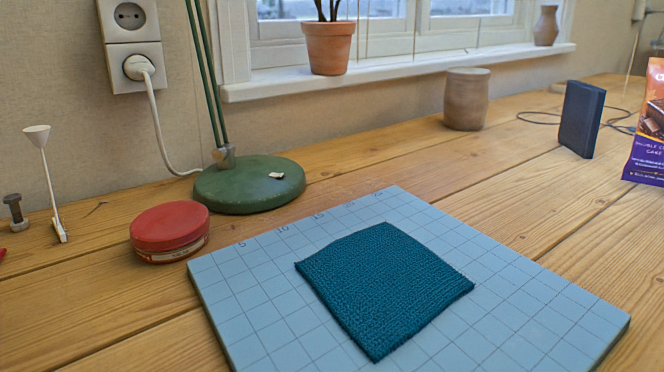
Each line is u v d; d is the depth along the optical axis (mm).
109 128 552
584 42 1425
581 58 1442
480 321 316
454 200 535
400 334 296
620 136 796
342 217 470
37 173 514
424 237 430
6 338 311
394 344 287
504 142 760
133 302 350
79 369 285
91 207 512
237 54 631
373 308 323
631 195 550
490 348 291
